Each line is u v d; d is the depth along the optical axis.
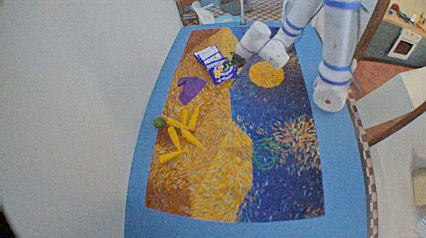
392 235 0.684
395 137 1.034
